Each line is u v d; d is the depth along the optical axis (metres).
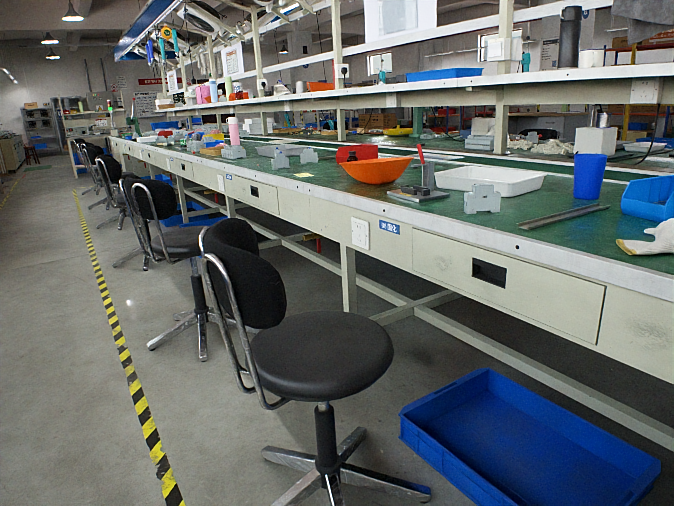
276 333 1.074
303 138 3.515
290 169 1.945
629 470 1.183
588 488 1.155
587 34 5.932
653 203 1.003
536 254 0.825
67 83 13.996
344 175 1.704
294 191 1.685
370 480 1.148
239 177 2.164
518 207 1.091
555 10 1.650
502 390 1.528
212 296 0.860
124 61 14.703
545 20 6.052
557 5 1.638
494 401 1.530
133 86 15.047
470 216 1.033
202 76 16.160
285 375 0.909
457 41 13.599
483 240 0.928
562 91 1.664
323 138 3.558
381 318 1.834
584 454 1.270
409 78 2.110
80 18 7.877
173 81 6.672
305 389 0.885
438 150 2.255
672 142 5.578
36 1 8.861
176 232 2.020
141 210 1.763
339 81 2.923
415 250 1.153
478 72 1.940
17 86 13.299
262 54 17.110
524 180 1.192
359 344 1.003
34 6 8.867
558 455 1.275
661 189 1.013
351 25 12.810
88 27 9.485
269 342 1.035
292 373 0.913
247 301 0.803
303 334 1.064
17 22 8.785
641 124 9.349
